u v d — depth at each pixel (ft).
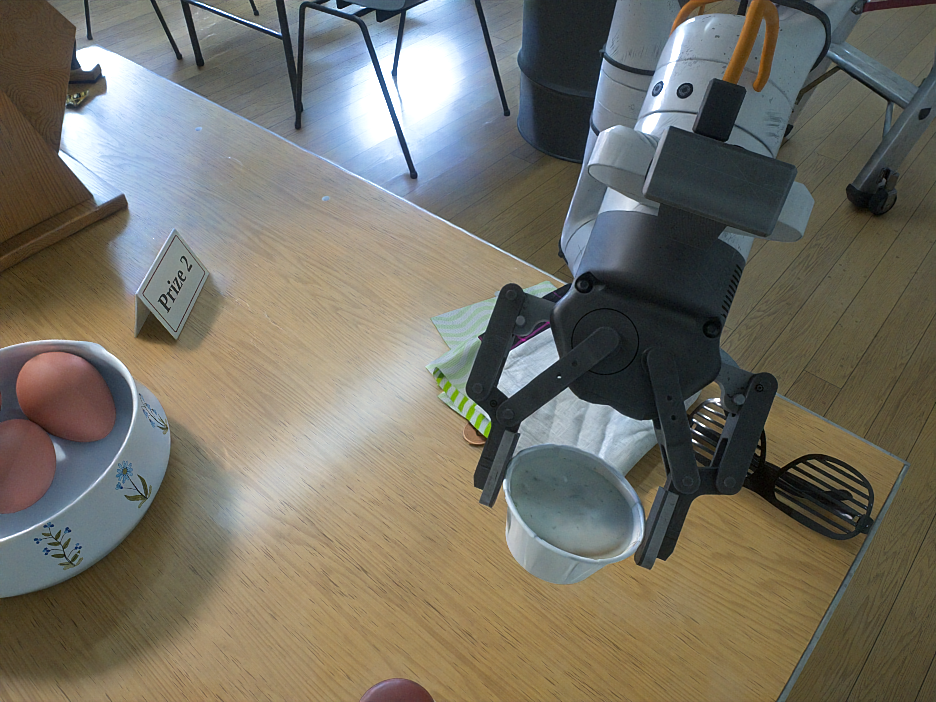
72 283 2.293
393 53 8.736
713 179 0.731
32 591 1.497
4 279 2.312
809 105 7.789
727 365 1.138
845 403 4.886
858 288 5.701
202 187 2.659
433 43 8.923
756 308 5.549
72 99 3.139
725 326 5.415
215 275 2.309
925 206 6.479
